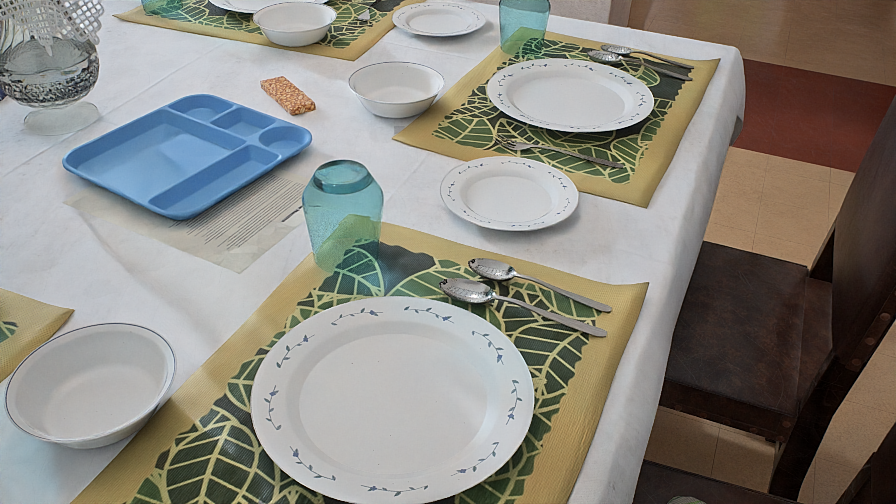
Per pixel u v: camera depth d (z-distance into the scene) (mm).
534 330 846
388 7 1608
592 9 2871
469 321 827
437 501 672
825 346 1299
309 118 1222
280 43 1423
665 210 1040
